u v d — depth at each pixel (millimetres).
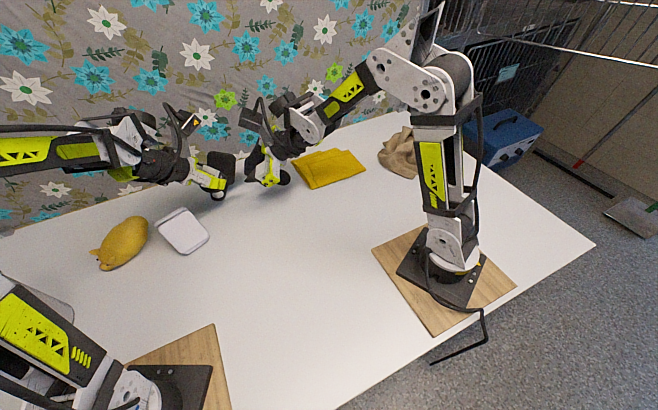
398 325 488
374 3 673
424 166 360
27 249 633
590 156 1784
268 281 556
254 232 641
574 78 1697
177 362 452
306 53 687
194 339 475
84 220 687
